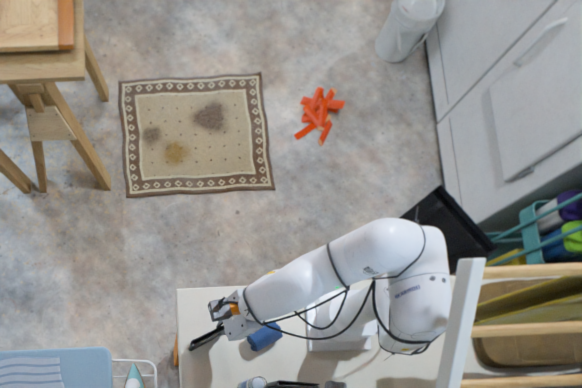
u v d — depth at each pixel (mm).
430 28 1905
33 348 1897
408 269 534
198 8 2118
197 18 2110
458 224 1537
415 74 2075
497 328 484
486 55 1695
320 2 2124
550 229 1508
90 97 2054
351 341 973
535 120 1456
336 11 2118
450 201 1567
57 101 1430
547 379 507
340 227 1974
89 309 1920
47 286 1933
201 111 2039
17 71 1278
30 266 1945
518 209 1663
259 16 2113
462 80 1831
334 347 976
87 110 2045
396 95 2061
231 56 2085
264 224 1975
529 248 1519
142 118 2034
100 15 2111
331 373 982
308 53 2088
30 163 2009
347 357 986
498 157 1654
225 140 2021
